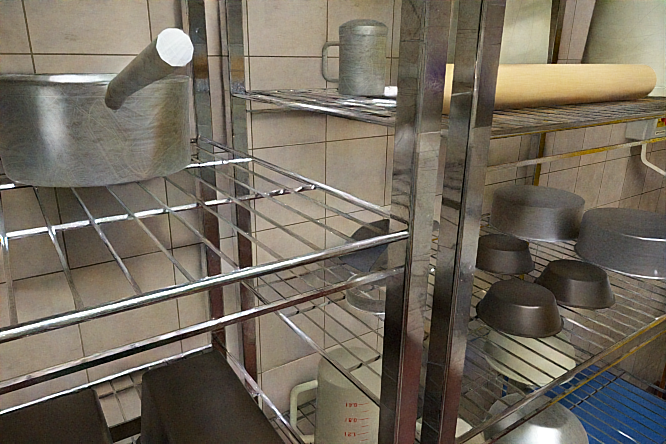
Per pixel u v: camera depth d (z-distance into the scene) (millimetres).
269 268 310
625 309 1961
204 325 298
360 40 682
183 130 540
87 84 442
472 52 366
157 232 785
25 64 626
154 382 593
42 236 692
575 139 1410
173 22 713
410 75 343
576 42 1285
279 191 491
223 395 573
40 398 733
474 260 428
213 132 792
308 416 1097
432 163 365
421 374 1075
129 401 838
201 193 769
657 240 863
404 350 408
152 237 353
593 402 1523
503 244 923
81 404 555
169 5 703
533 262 938
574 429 898
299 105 591
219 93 780
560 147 1377
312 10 832
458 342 448
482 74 369
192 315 861
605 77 634
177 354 844
